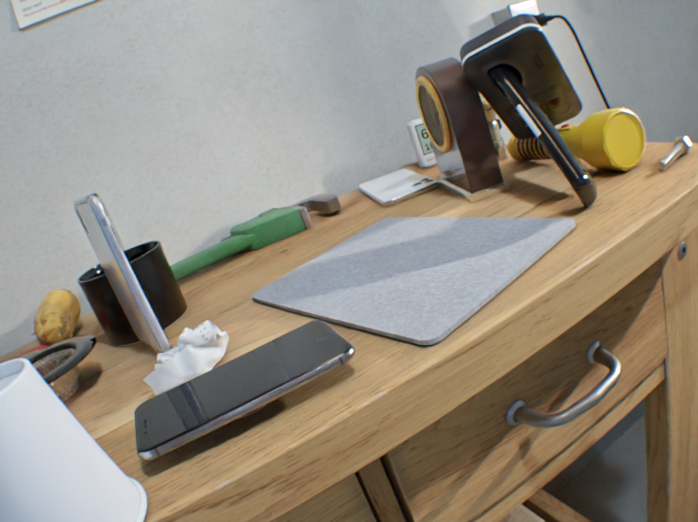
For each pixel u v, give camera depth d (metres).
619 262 0.363
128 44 0.656
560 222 0.413
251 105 0.741
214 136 0.727
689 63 1.172
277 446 0.277
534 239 0.400
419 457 0.373
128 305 0.453
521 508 0.944
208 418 0.286
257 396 0.293
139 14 0.655
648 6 1.075
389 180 0.755
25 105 0.613
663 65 1.122
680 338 0.508
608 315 0.440
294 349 0.332
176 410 0.307
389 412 0.296
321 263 0.522
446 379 0.310
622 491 1.095
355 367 0.328
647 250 0.377
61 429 0.227
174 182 0.714
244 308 0.493
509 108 0.550
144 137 0.687
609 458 1.206
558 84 0.521
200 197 0.732
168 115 0.695
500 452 0.409
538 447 0.428
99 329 0.591
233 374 0.327
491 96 0.533
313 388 0.321
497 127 0.672
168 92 0.690
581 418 0.448
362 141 0.822
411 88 0.844
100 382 0.440
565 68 0.981
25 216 0.636
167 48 0.679
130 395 0.396
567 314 0.346
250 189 0.760
